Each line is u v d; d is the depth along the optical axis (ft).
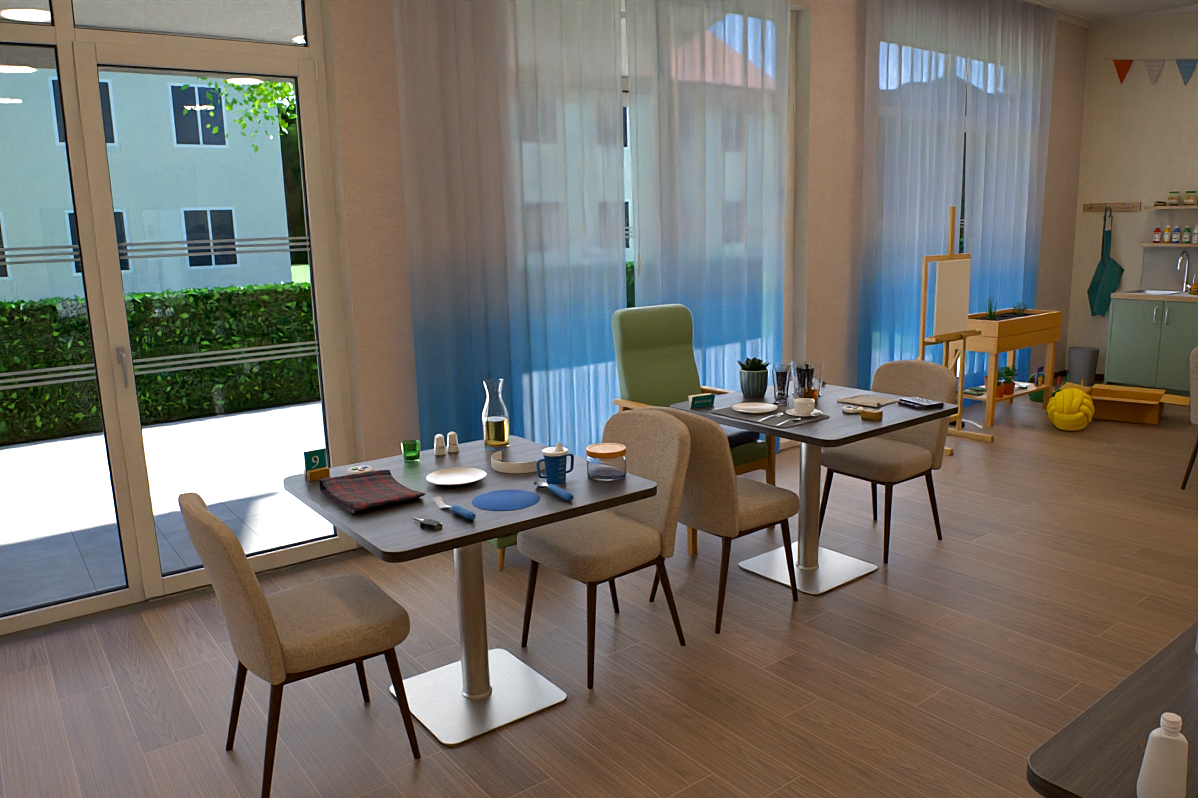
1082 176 26.142
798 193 19.013
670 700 9.267
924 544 13.504
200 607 11.896
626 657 10.235
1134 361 23.915
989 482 16.571
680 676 9.761
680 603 11.668
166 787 7.931
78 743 8.650
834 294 19.824
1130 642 10.128
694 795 7.681
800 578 12.278
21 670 10.172
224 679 9.917
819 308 19.571
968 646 10.209
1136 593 11.450
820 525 13.797
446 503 8.278
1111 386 22.550
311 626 7.788
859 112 19.457
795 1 17.731
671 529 9.972
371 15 12.528
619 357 14.336
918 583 12.055
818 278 19.402
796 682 9.548
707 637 10.675
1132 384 24.044
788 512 11.116
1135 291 24.629
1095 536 13.573
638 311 14.433
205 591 12.440
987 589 11.772
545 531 10.125
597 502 8.213
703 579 12.441
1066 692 9.113
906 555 13.084
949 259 18.822
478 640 9.225
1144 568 12.257
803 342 19.504
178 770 8.192
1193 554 12.689
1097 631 10.439
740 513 10.727
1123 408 21.042
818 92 18.539
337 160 12.705
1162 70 23.928
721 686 9.519
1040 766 4.011
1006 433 20.312
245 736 8.757
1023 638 10.347
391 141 12.999
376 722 8.981
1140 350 23.746
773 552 13.286
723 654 10.235
